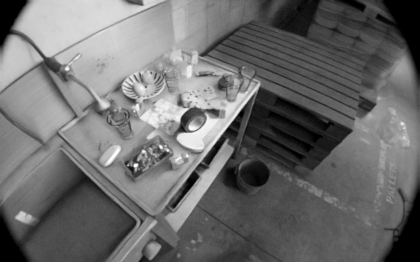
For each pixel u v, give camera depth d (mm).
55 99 777
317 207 1541
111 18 827
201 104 971
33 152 788
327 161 1809
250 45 1669
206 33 1557
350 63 1590
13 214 705
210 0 1375
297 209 1530
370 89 2159
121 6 836
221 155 1568
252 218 1488
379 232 1392
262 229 1439
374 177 1706
